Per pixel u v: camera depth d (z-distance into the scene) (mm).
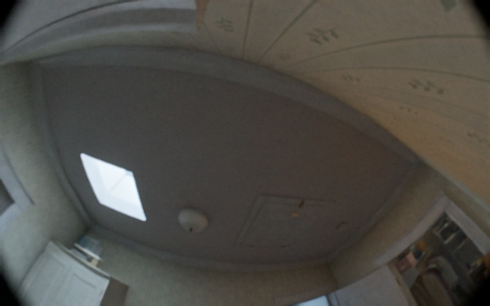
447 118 75
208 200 889
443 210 451
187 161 741
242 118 648
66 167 712
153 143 677
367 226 1331
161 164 742
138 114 596
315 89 502
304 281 1417
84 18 61
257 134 689
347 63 161
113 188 1128
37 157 411
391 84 133
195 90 573
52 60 283
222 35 223
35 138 379
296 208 961
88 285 394
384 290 640
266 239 1166
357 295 871
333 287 1287
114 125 605
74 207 863
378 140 733
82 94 482
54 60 292
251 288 1267
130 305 628
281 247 1291
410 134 310
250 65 457
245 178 813
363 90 238
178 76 536
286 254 1454
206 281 1229
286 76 478
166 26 107
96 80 469
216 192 856
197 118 635
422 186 766
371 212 1226
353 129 699
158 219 999
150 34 238
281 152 744
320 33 118
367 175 897
